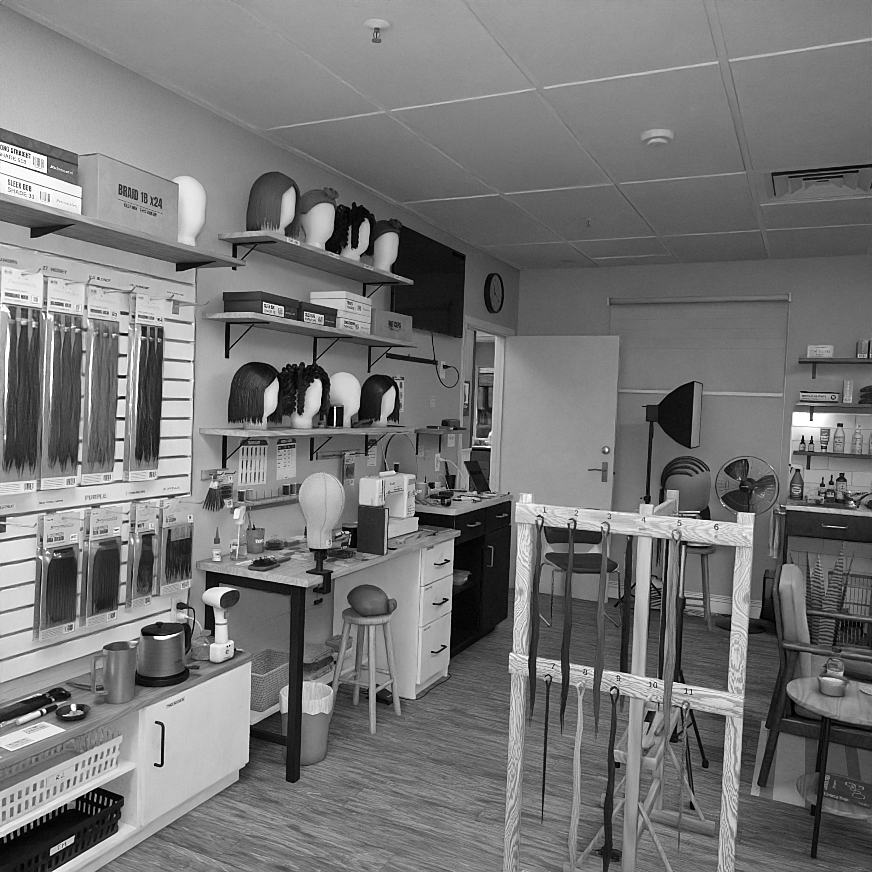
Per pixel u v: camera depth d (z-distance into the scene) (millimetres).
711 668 4452
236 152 3186
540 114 2930
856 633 4961
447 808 2800
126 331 2700
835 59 2387
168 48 2488
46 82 2394
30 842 2350
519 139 3213
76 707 2326
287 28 2323
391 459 4460
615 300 5915
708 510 5232
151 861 2416
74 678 2561
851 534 4854
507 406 6174
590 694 3973
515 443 6148
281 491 3585
